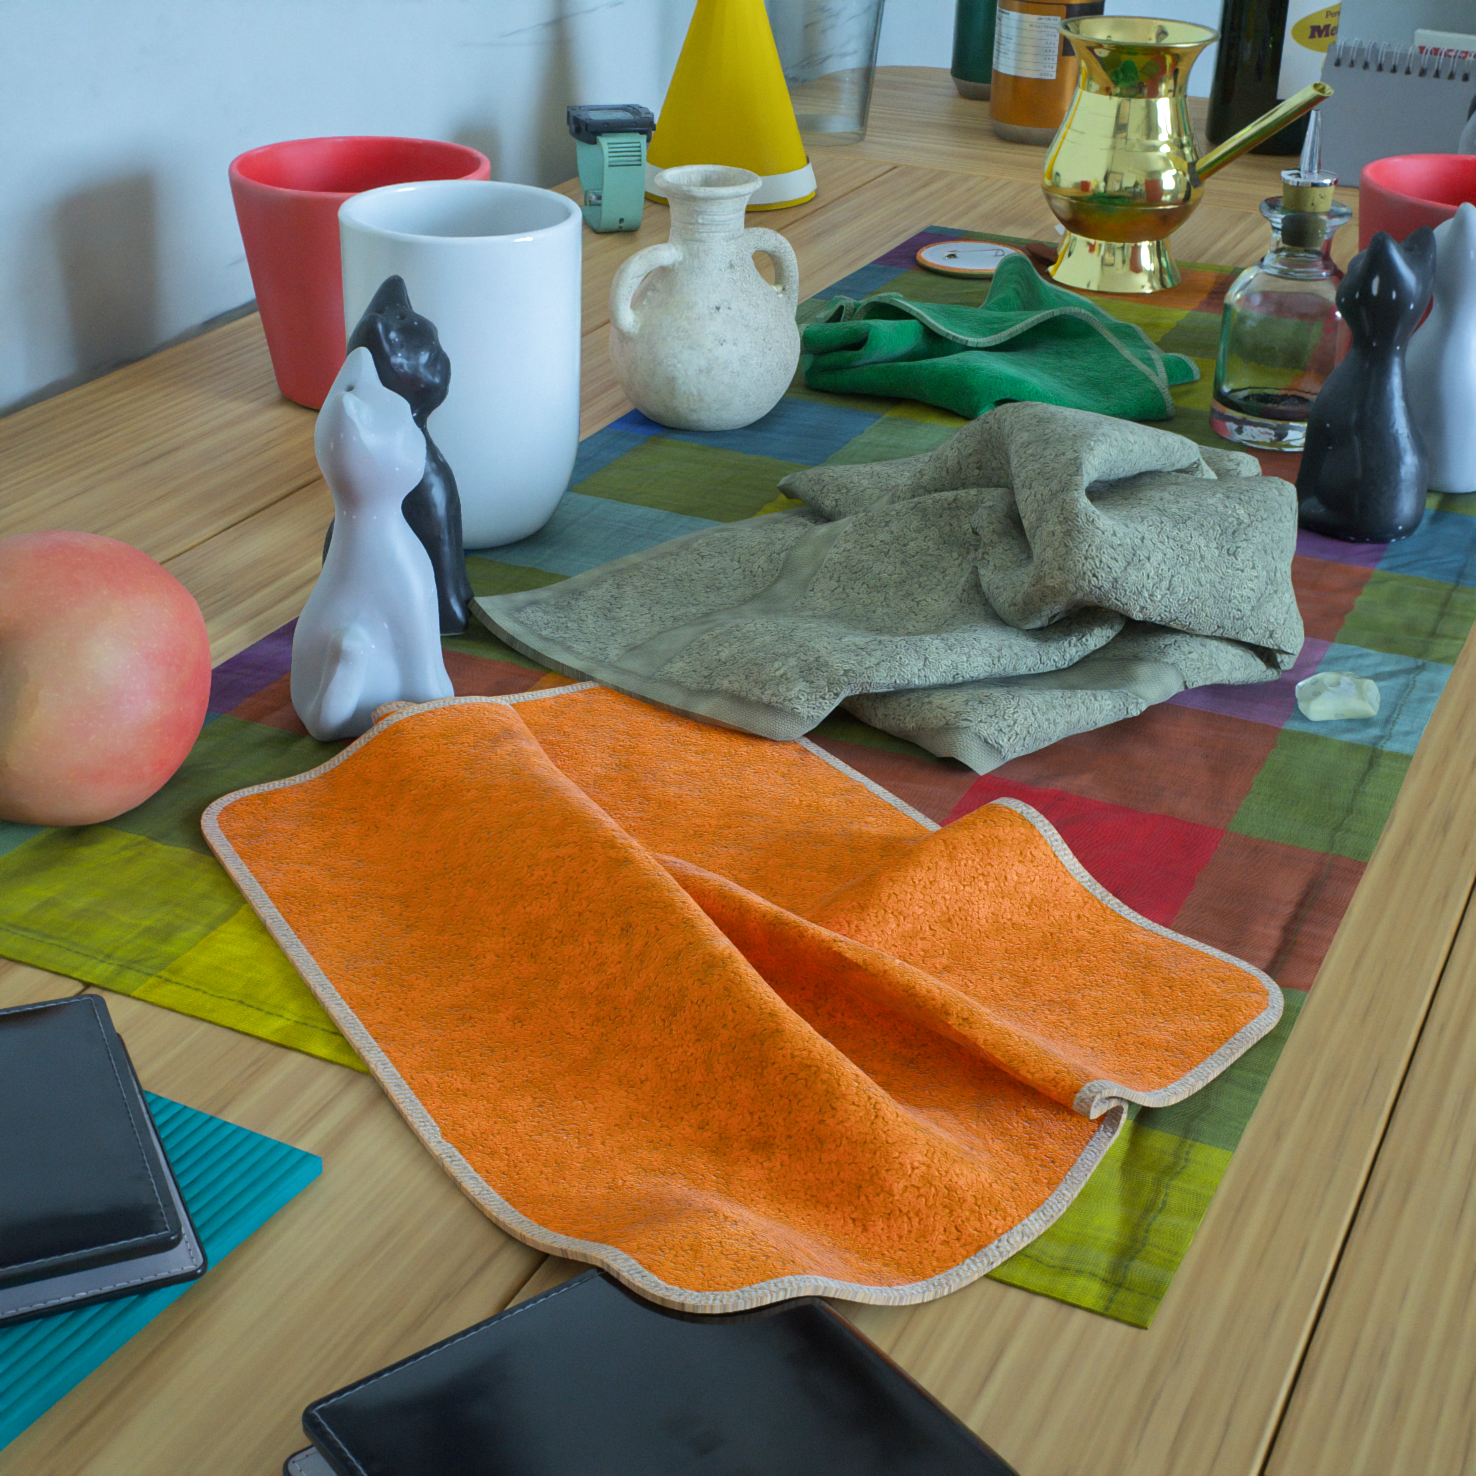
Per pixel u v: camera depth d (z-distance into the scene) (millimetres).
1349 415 859
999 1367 468
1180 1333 478
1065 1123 537
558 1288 463
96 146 1010
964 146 1467
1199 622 721
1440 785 701
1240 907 631
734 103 1287
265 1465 438
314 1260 491
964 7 1582
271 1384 457
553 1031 563
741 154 1292
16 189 970
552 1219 496
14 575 616
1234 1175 526
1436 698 754
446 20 1243
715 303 938
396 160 1008
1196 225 1302
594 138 1215
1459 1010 590
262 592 805
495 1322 454
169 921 608
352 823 652
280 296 946
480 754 660
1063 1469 443
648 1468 418
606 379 1026
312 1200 509
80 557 624
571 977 575
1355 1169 530
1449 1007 591
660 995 553
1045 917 614
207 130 1078
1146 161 1136
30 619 610
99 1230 470
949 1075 553
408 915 610
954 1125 532
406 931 603
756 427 972
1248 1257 501
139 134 1034
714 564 824
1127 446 749
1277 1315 484
